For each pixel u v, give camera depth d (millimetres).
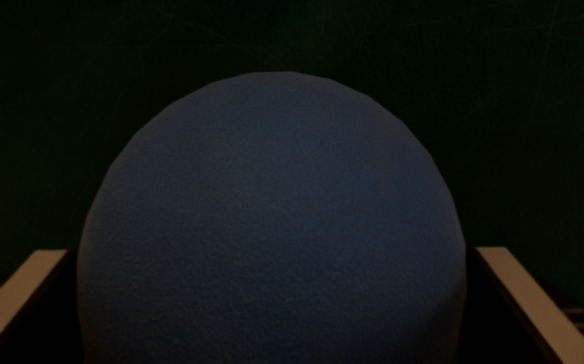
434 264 88
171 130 95
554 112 265
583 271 286
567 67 261
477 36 254
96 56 242
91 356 89
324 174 85
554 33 257
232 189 83
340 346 78
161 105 251
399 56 253
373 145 92
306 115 93
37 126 247
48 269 96
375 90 256
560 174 273
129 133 252
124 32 241
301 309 78
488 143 266
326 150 88
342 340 78
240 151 87
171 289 80
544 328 81
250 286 78
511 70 259
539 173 272
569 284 286
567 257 283
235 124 91
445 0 249
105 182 98
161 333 79
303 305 78
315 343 77
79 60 242
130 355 81
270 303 77
